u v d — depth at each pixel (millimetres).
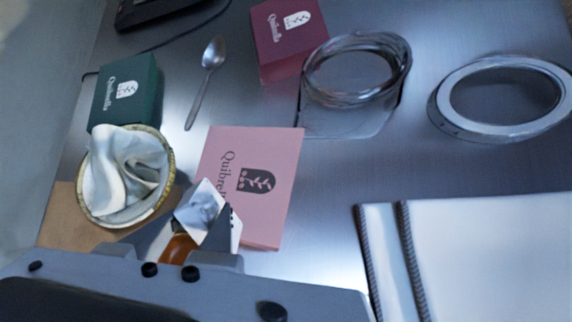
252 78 412
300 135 307
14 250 1507
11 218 1473
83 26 1891
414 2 339
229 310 64
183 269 80
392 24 343
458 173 269
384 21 348
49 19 1608
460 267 240
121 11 570
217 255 94
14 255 1510
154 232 138
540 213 225
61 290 69
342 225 300
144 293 77
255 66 416
